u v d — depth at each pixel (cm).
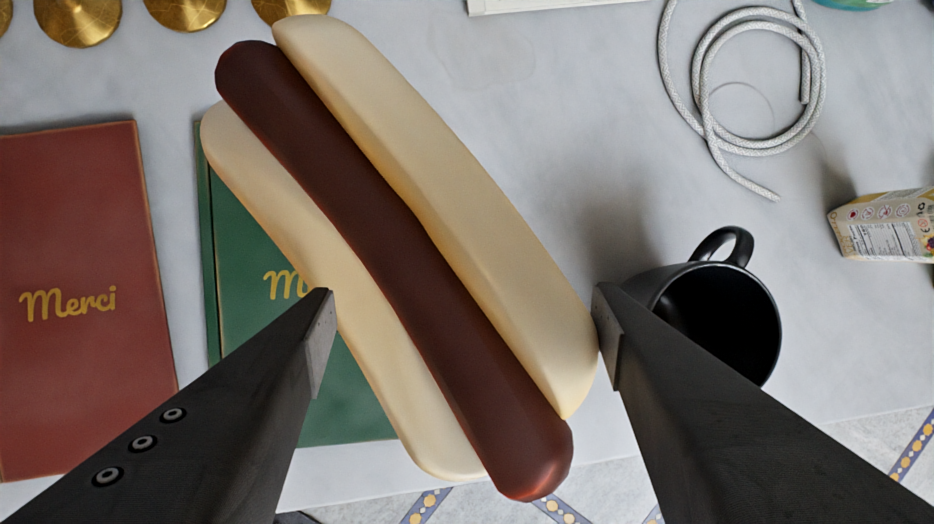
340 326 16.2
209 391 10.7
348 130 16.2
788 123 45.4
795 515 7.7
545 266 14.7
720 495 8.3
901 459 143.0
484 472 14.9
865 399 46.8
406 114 15.6
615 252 43.8
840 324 46.3
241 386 10.9
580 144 43.3
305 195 17.1
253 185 16.8
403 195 16.1
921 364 47.4
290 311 13.9
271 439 10.5
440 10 41.8
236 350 12.2
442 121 16.5
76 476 8.6
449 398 14.7
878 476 8.4
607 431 44.0
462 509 128.8
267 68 16.2
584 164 43.3
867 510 7.8
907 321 47.2
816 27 45.6
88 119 38.8
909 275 47.1
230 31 39.9
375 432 40.6
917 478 143.8
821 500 8.0
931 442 144.1
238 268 39.2
